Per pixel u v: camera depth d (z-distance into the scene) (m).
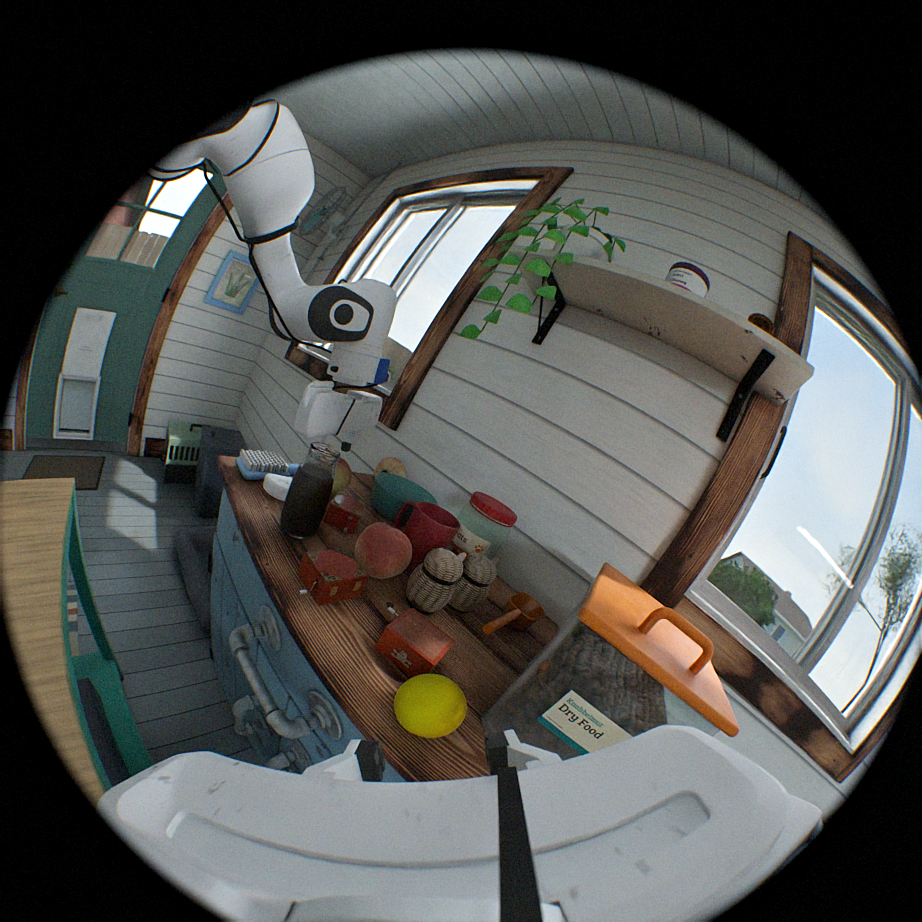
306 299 0.301
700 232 0.344
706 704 0.153
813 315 0.253
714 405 0.413
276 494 0.425
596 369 0.531
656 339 0.460
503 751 0.103
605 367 0.521
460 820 0.052
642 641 0.206
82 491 0.633
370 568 0.379
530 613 0.525
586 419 0.547
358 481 0.695
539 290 0.363
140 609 0.616
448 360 0.713
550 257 0.400
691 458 0.445
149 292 0.648
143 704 0.398
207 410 1.429
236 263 0.962
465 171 0.687
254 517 0.363
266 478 0.414
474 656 0.371
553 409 0.581
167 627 0.663
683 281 0.316
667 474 0.471
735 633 0.389
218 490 1.208
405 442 0.781
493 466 0.652
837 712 0.215
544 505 0.595
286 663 0.310
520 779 0.069
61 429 0.525
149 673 0.489
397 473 0.723
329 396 0.418
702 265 0.370
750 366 0.309
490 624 0.381
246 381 1.548
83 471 0.683
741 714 0.352
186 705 0.515
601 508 0.537
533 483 0.606
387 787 0.067
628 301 0.403
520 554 0.621
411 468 0.769
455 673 0.326
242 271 1.029
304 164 0.131
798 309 0.247
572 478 0.565
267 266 0.268
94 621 0.292
